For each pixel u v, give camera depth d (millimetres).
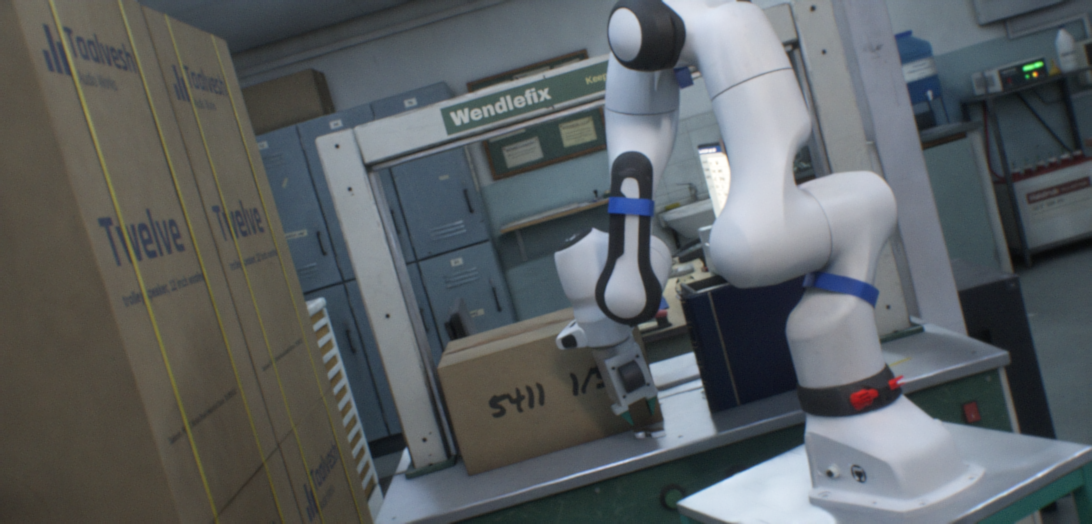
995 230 5191
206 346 1520
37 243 1229
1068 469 1186
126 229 1346
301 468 1829
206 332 1537
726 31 1253
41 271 1232
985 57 5639
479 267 5238
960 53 5635
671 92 1437
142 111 1533
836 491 1260
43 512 1258
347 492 2094
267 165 5175
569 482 1604
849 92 1819
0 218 1226
